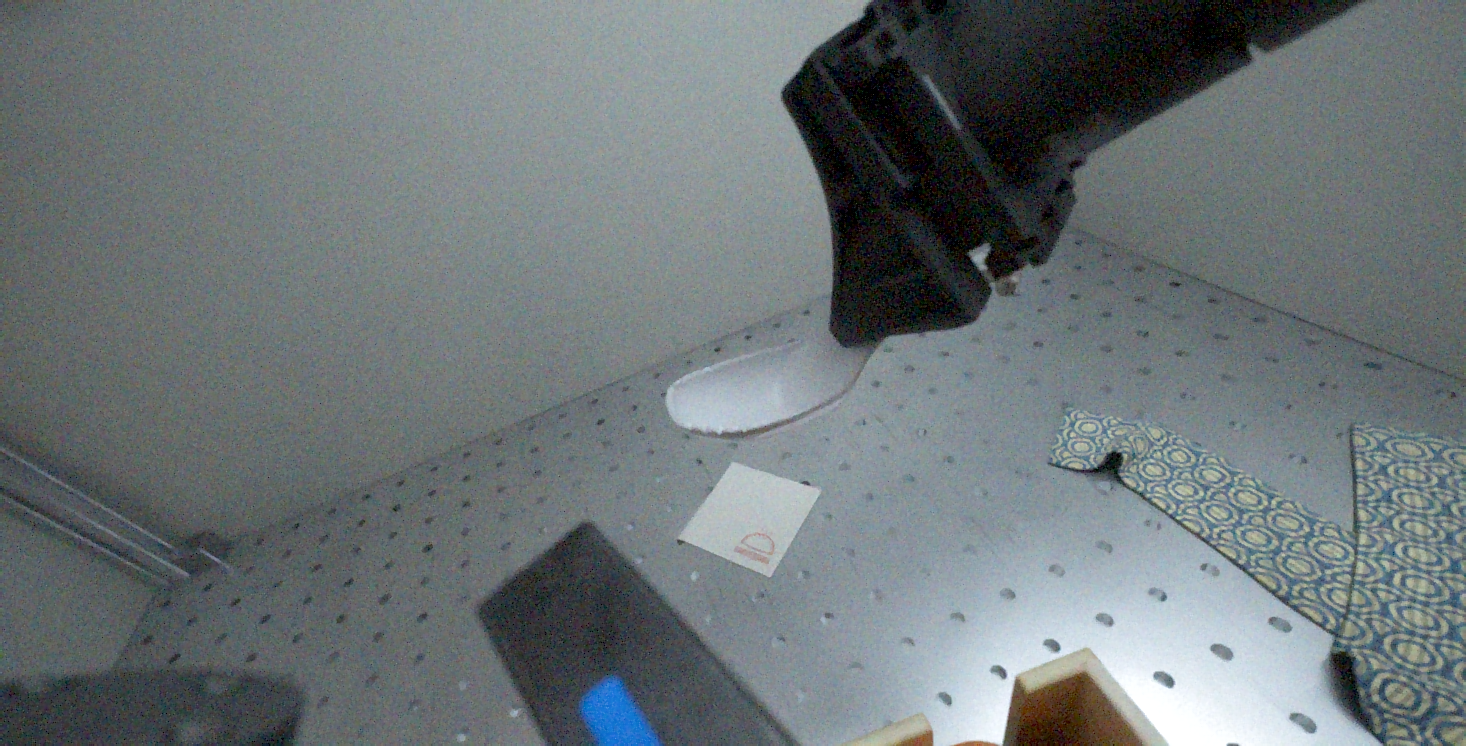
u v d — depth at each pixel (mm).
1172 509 531
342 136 610
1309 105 581
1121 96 154
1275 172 627
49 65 523
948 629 505
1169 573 496
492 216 701
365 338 735
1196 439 582
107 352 657
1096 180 827
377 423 807
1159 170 738
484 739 535
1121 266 805
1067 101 159
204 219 614
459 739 546
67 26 513
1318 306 641
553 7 604
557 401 882
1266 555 485
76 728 69
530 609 117
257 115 580
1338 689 417
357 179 635
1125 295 760
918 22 176
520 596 120
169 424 721
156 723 71
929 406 701
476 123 641
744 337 902
